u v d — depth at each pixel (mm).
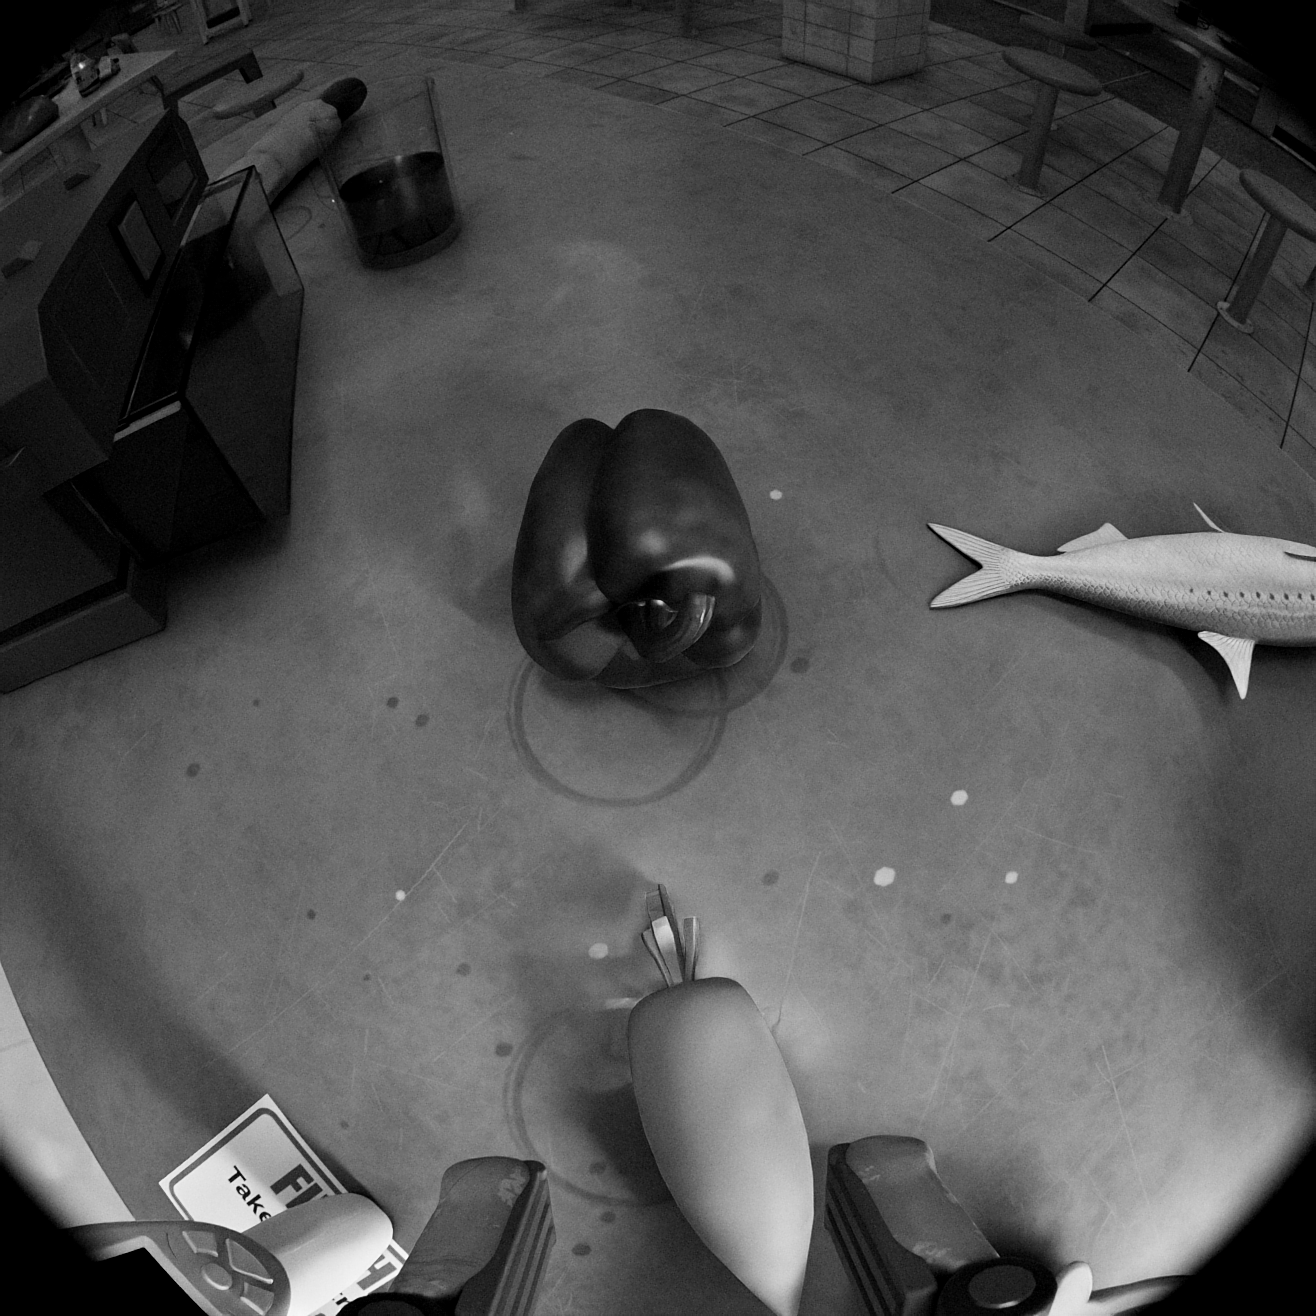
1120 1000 194
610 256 380
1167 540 252
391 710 261
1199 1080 173
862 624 266
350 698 264
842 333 341
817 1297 157
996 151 1888
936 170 1792
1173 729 238
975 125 1992
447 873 232
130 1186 169
